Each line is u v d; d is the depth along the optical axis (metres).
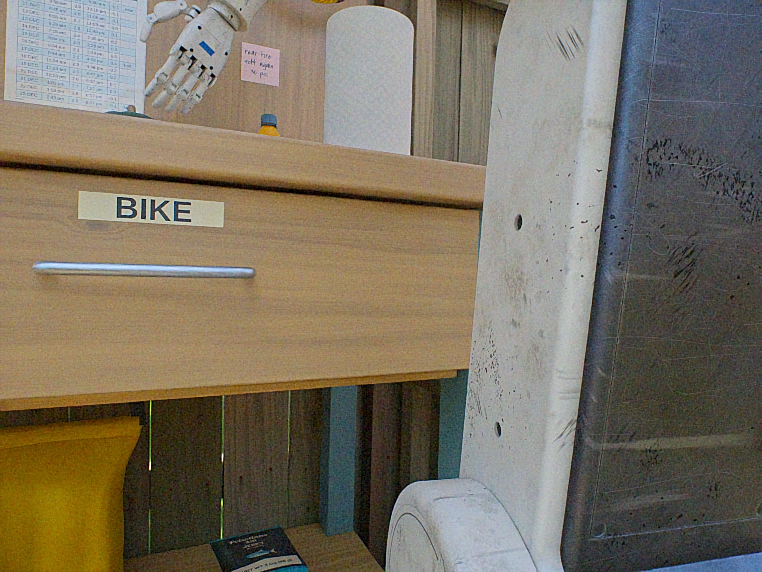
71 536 0.673
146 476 0.945
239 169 0.403
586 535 0.192
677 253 0.180
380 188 0.458
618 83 0.172
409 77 0.661
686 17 0.166
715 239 0.183
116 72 0.867
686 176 0.176
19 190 0.358
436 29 1.184
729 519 0.209
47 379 0.370
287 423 1.061
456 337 0.525
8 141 0.336
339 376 0.470
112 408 0.916
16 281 0.359
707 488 0.203
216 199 0.417
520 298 0.214
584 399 0.187
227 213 0.421
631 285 0.178
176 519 0.972
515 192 0.221
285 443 1.061
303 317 0.453
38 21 0.814
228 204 0.421
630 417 0.187
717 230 0.183
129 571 0.870
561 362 0.186
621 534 0.196
